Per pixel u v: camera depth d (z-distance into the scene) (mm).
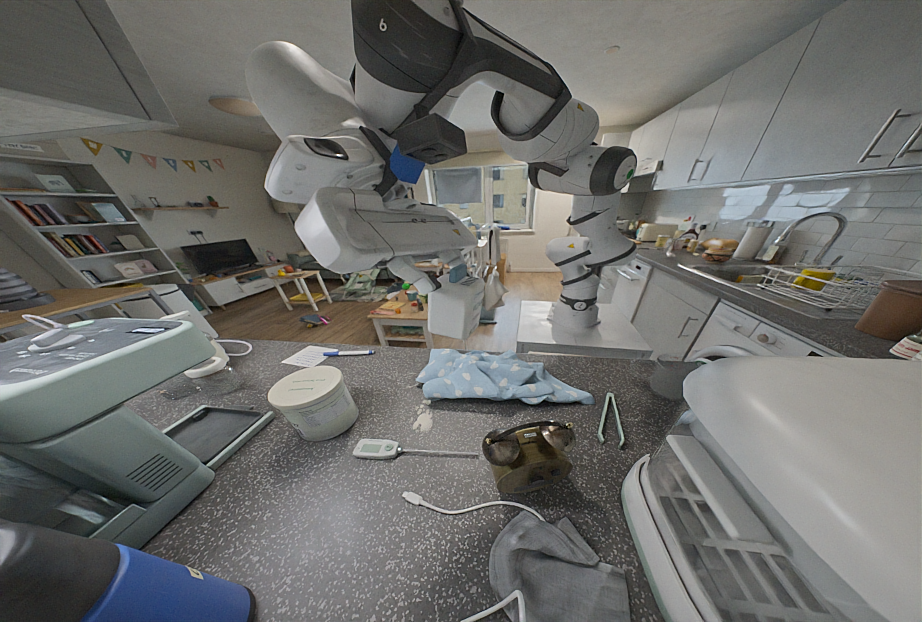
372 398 522
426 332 1937
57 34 149
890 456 122
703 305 1199
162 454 312
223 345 752
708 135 1556
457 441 421
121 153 2441
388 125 258
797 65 1069
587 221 647
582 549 272
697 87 2058
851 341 662
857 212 1107
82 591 143
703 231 2008
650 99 2274
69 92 154
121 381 277
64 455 245
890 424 137
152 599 171
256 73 217
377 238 201
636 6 1167
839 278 1077
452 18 193
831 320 774
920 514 103
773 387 169
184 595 191
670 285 1456
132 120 185
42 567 133
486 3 1119
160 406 521
